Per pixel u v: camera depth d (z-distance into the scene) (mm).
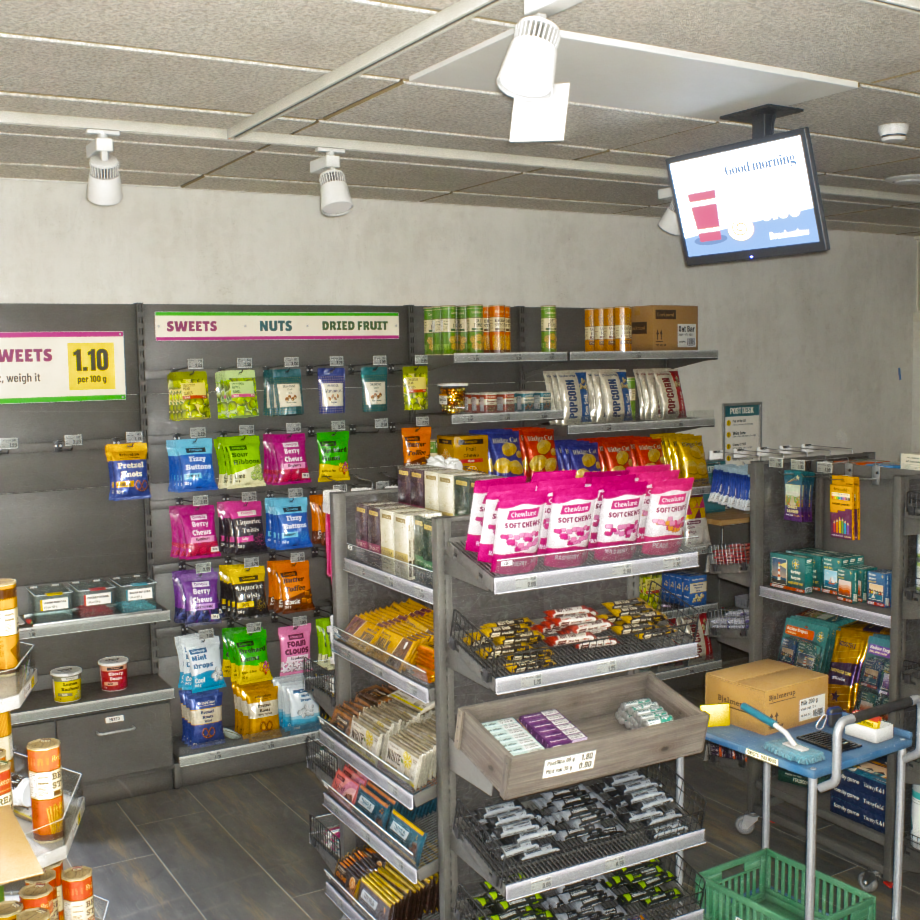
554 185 5207
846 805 3902
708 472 6609
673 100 3458
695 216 3808
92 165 3564
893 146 4299
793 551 4210
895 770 3674
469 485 3037
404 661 3000
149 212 4984
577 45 2827
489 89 3283
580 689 2995
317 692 3653
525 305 6043
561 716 2904
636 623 2953
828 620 4149
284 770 5110
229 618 4956
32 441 4750
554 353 5590
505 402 5542
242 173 4709
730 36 2782
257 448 4944
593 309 6032
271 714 5073
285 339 5300
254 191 5189
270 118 3497
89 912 2792
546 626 2858
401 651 3104
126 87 3189
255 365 5239
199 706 4967
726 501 4377
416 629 3184
